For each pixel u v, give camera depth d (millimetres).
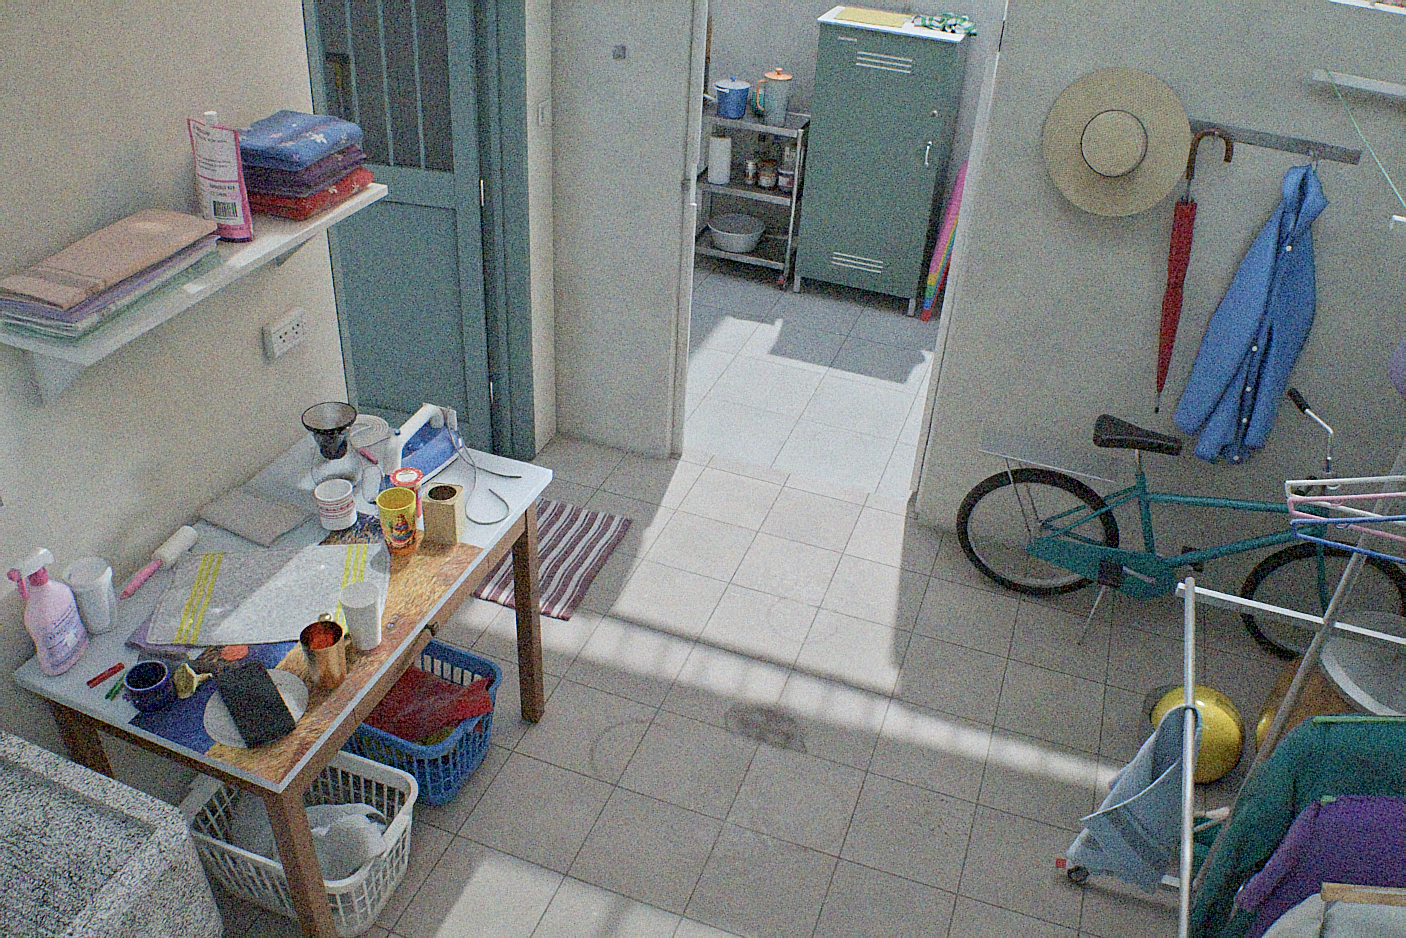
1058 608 3599
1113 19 2905
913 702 3207
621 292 3860
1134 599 3660
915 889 2672
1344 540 3424
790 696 3197
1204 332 3251
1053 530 3518
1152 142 2965
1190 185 3002
